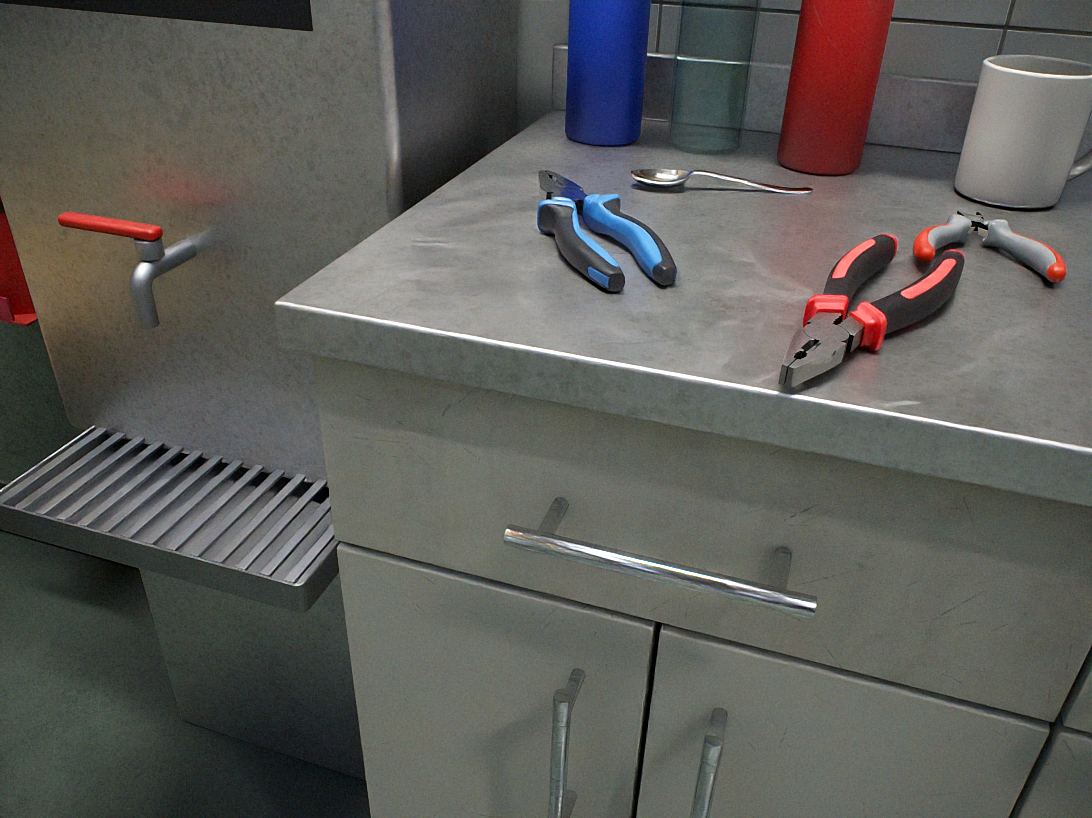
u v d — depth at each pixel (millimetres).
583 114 769
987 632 475
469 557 571
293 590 758
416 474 550
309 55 663
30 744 1237
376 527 585
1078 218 650
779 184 700
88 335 887
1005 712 504
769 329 481
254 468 895
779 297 517
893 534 463
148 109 732
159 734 1257
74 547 830
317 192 719
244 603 1090
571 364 451
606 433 490
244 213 753
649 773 620
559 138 797
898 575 475
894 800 557
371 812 761
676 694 573
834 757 556
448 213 622
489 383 473
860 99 692
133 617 1446
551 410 494
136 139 750
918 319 484
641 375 441
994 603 464
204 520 823
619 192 672
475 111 812
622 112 765
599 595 551
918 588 475
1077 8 738
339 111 678
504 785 681
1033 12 749
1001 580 456
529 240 583
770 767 578
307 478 888
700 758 537
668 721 587
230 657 1158
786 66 800
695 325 482
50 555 1566
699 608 531
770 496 476
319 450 863
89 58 726
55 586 1501
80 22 712
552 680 604
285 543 848
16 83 762
